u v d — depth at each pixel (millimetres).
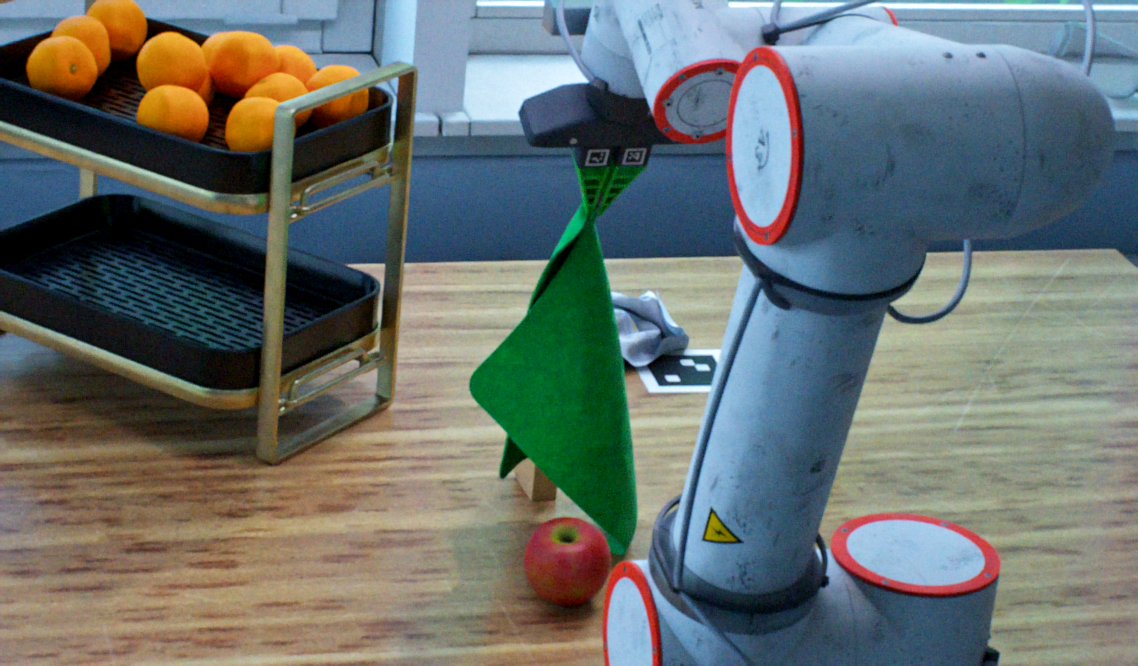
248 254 2737
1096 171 1722
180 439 2559
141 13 2689
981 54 1700
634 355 2784
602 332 2356
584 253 2332
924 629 1951
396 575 2364
